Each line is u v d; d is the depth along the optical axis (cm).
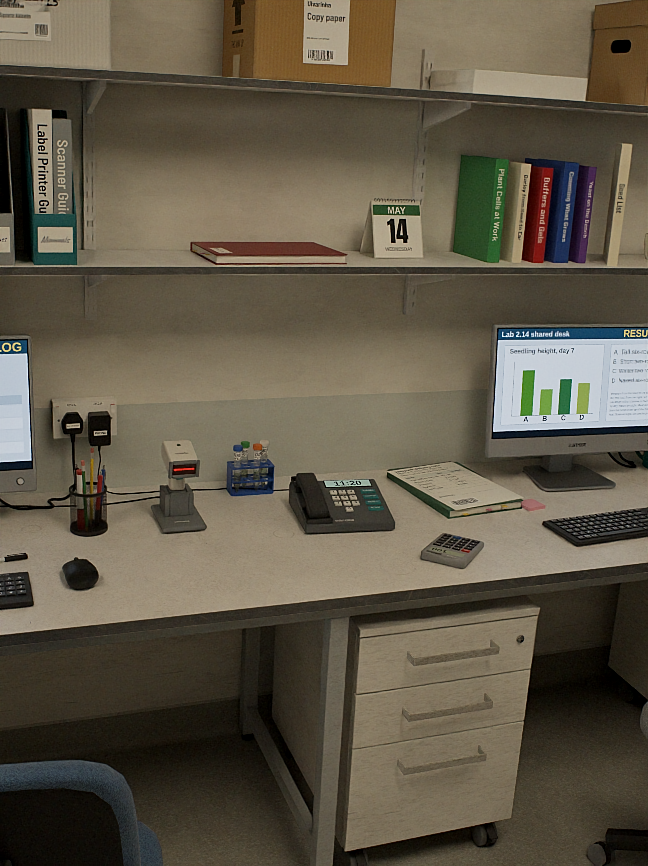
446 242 260.5
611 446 270.2
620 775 271.2
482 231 244.3
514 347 256.2
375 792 222.4
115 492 247.3
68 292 232.9
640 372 268.1
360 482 245.3
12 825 123.6
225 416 254.4
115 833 130.0
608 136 266.8
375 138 246.1
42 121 198.6
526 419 261.2
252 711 272.6
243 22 210.4
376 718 216.5
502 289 269.8
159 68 225.0
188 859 232.4
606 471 281.5
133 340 241.2
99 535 222.1
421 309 263.7
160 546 218.3
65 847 127.7
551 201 248.7
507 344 255.5
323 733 211.8
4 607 187.0
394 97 226.4
